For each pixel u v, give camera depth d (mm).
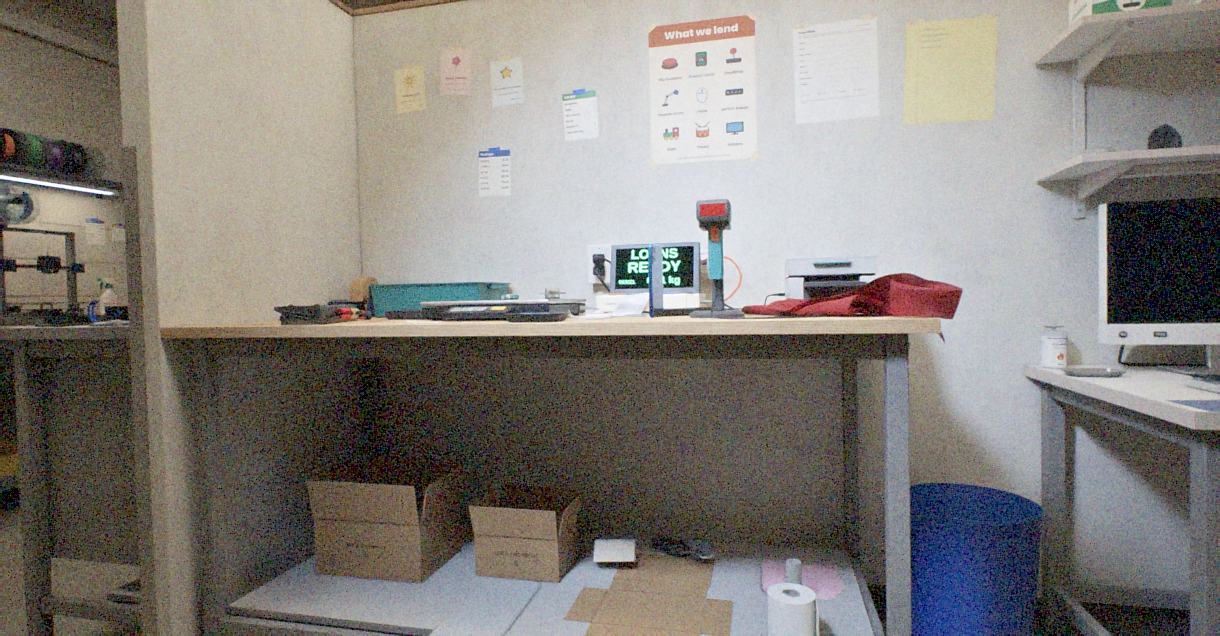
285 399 1808
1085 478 1665
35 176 3412
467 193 2056
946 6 1707
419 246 2103
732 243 1861
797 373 1829
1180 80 1588
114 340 1604
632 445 1952
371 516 1625
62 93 3551
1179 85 1589
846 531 1752
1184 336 1441
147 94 1422
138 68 1426
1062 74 1648
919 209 1739
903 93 1739
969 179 1708
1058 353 1585
